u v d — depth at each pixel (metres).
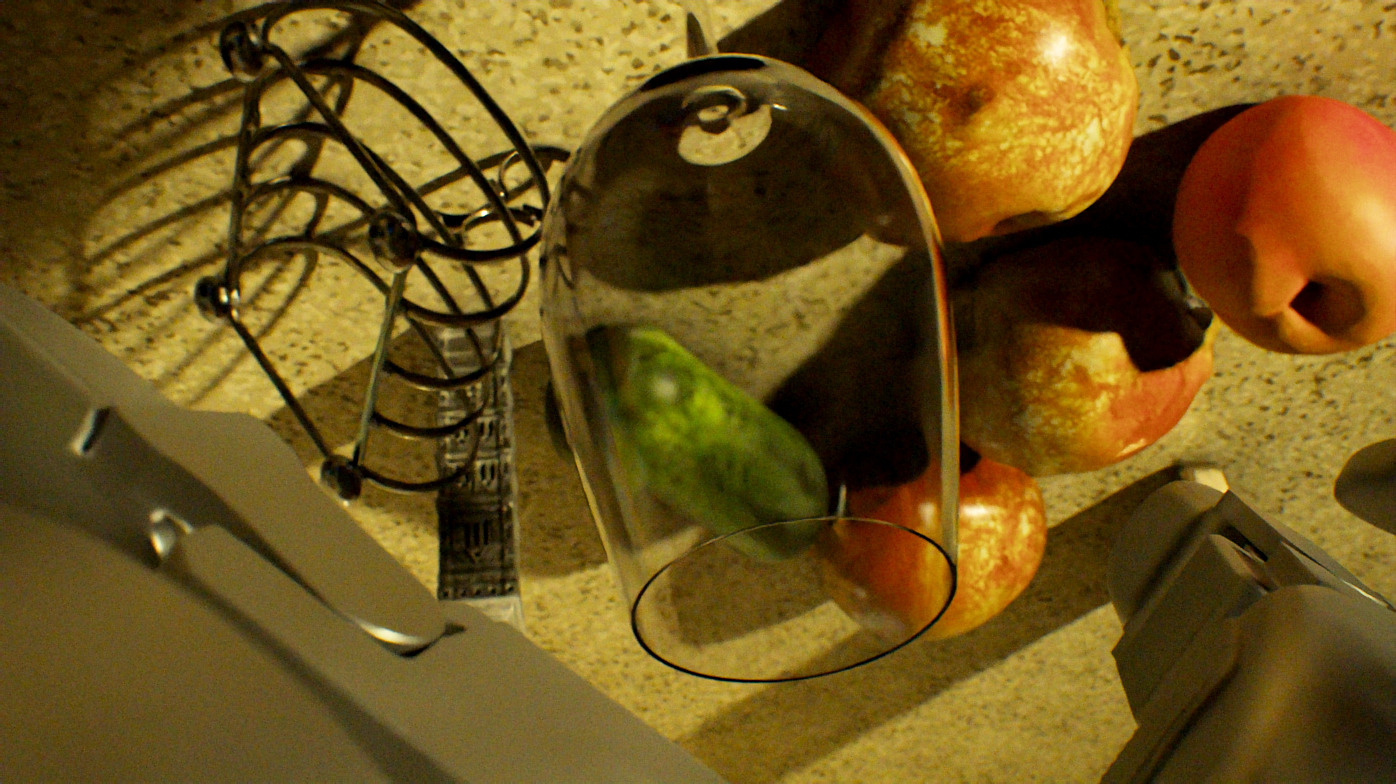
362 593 0.096
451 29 0.442
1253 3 0.466
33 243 0.493
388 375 0.413
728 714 0.827
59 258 0.499
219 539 0.092
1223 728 0.101
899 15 0.416
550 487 0.635
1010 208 0.434
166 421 0.102
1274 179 0.461
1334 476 0.695
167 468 0.098
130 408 0.101
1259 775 0.093
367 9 0.430
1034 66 0.409
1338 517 0.725
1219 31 0.474
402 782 0.084
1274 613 0.121
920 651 0.791
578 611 0.720
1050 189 0.430
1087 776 0.953
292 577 0.093
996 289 0.535
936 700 0.841
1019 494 0.625
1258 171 0.465
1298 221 0.457
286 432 0.586
